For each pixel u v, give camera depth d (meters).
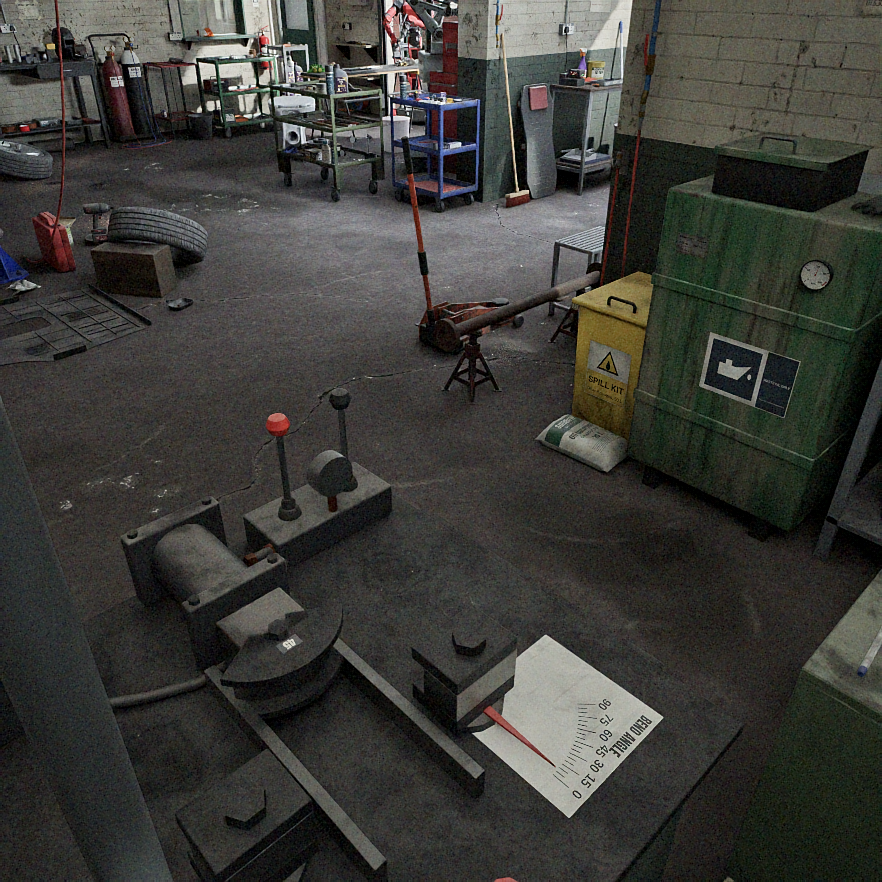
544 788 0.892
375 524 1.320
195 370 3.734
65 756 0.234
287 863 0.778
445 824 0.854
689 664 2.147
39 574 0.203
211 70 9.501
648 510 2.766
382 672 1.040
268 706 0.942
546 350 3.943
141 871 0.277
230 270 4.997
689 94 2.878
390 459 3.052
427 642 0.943
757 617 2.306
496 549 2.575
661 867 1.113
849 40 2.433
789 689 2.073
